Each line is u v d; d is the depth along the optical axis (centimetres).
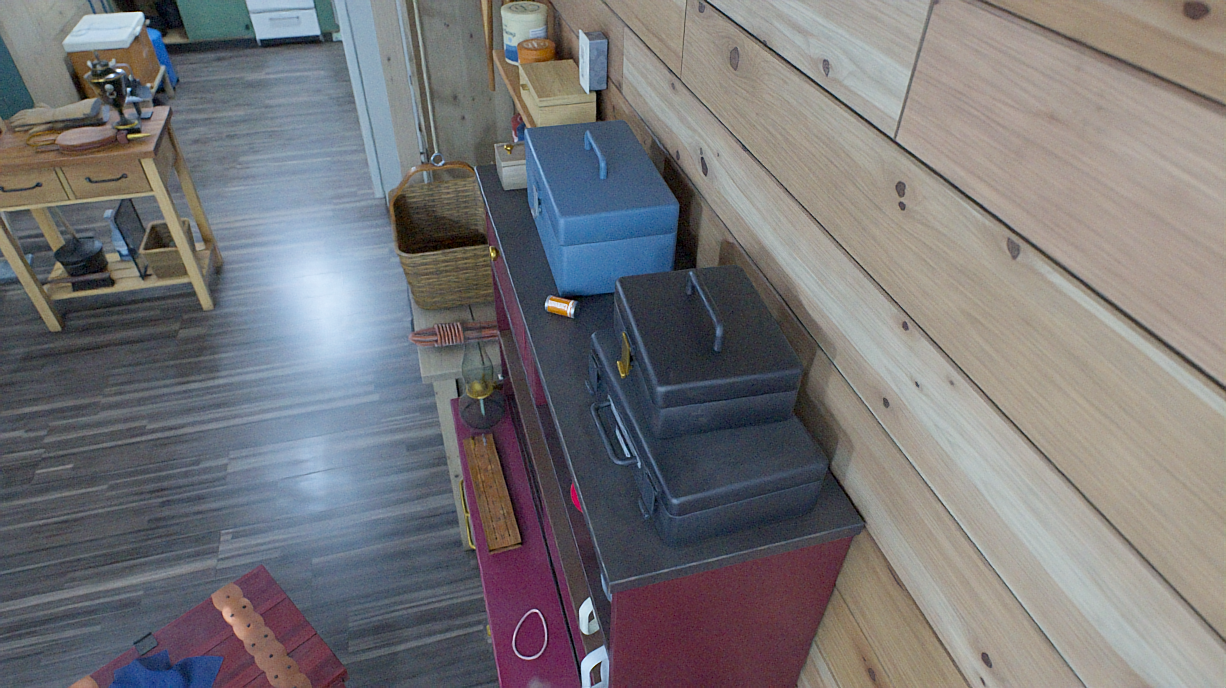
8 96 410.4
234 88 554.4
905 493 77.7
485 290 215.0
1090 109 49.6
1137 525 51.2
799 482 81.5
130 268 346.3
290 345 327.3
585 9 167.7
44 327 335.6
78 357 320.1
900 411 76.1
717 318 81.5
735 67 99.4
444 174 303.7
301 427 289.4
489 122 294.8
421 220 235.3
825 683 104.3
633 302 89.5
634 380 88.7
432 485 267.9
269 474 271.2
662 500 79.8
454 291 211.8
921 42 64.4
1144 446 49.7
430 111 197.1
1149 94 45.6
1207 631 47.6
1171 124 44.6
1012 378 60.3
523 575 153.1
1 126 303.7
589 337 111.3
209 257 353.5
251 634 168.2
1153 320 47.7
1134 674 53.6
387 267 374.6
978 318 62.9
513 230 134.6
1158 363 47.8
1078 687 58.9
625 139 129.3
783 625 99.2
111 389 305.0
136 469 272.6
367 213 415.5
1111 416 51.8
